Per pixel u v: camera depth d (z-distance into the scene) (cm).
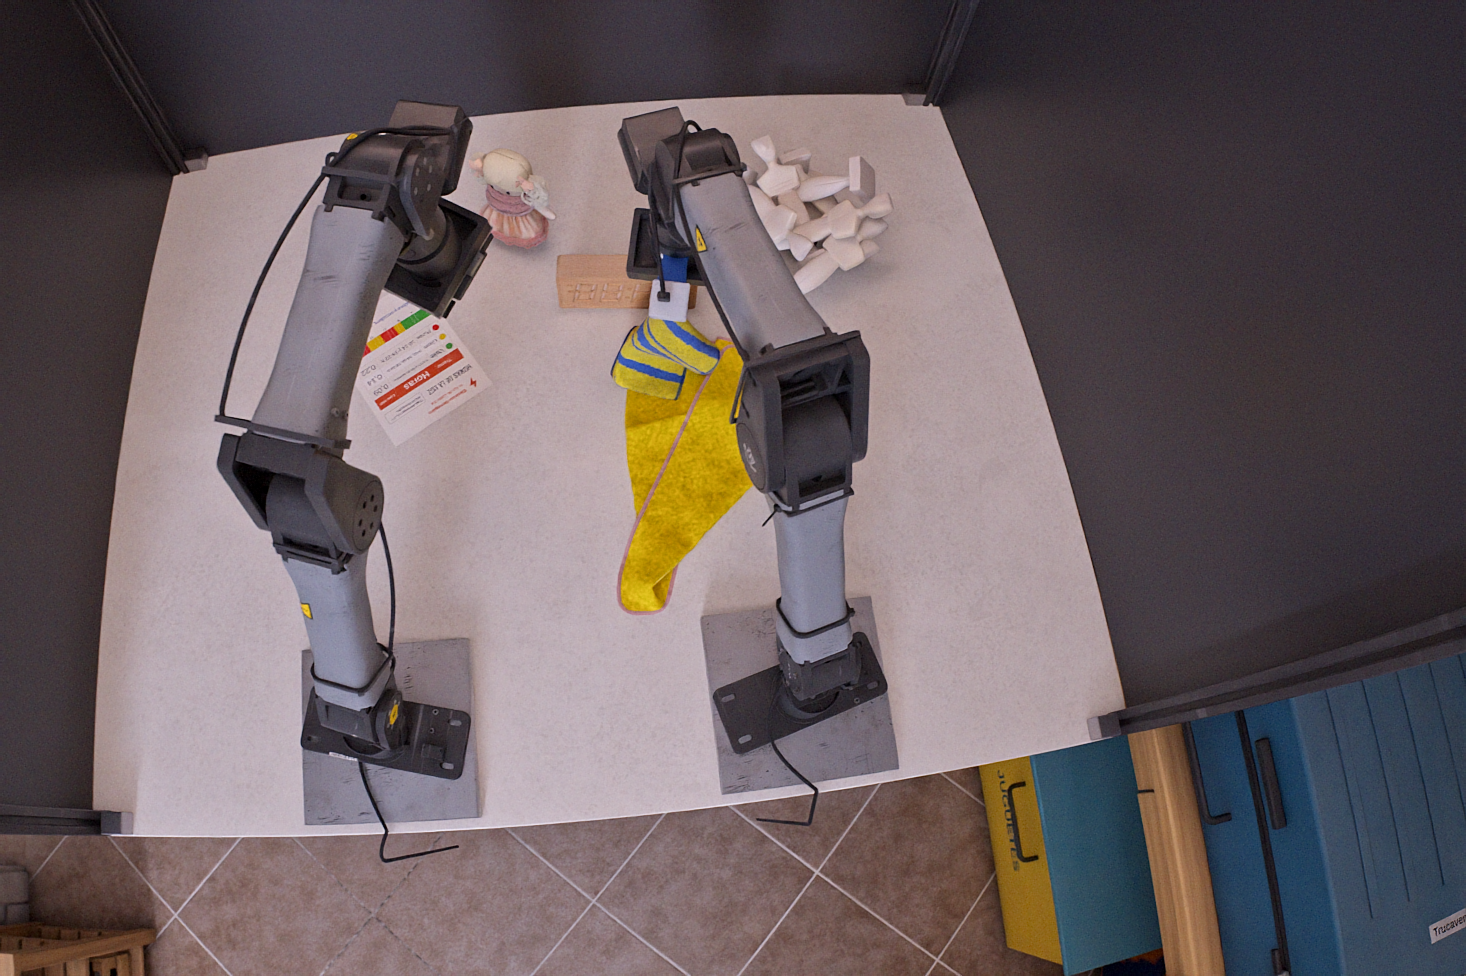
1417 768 68.6
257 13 99.1
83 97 93.3
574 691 92.4
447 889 155.1
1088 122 86.6
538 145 121.6
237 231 116.1
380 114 120.6
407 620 95.1
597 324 109.8
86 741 87.0
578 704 91.9
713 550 98.6
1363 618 54.7
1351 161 50.8
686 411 104.8
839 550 69.7
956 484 101.9
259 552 97.9
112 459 100.6
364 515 60.9
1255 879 76.1
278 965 148.0
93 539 94.5
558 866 157.3
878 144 122.7
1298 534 62.1
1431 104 42.3
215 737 89.5
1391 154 46.8
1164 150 74.0
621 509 100.4
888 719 89.6
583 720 91.3
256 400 105.5
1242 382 68.0
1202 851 86.0
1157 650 84.7
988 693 92.3
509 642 94.4
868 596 94.8
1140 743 99.6
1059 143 93.6
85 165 94.7
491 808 87.5
